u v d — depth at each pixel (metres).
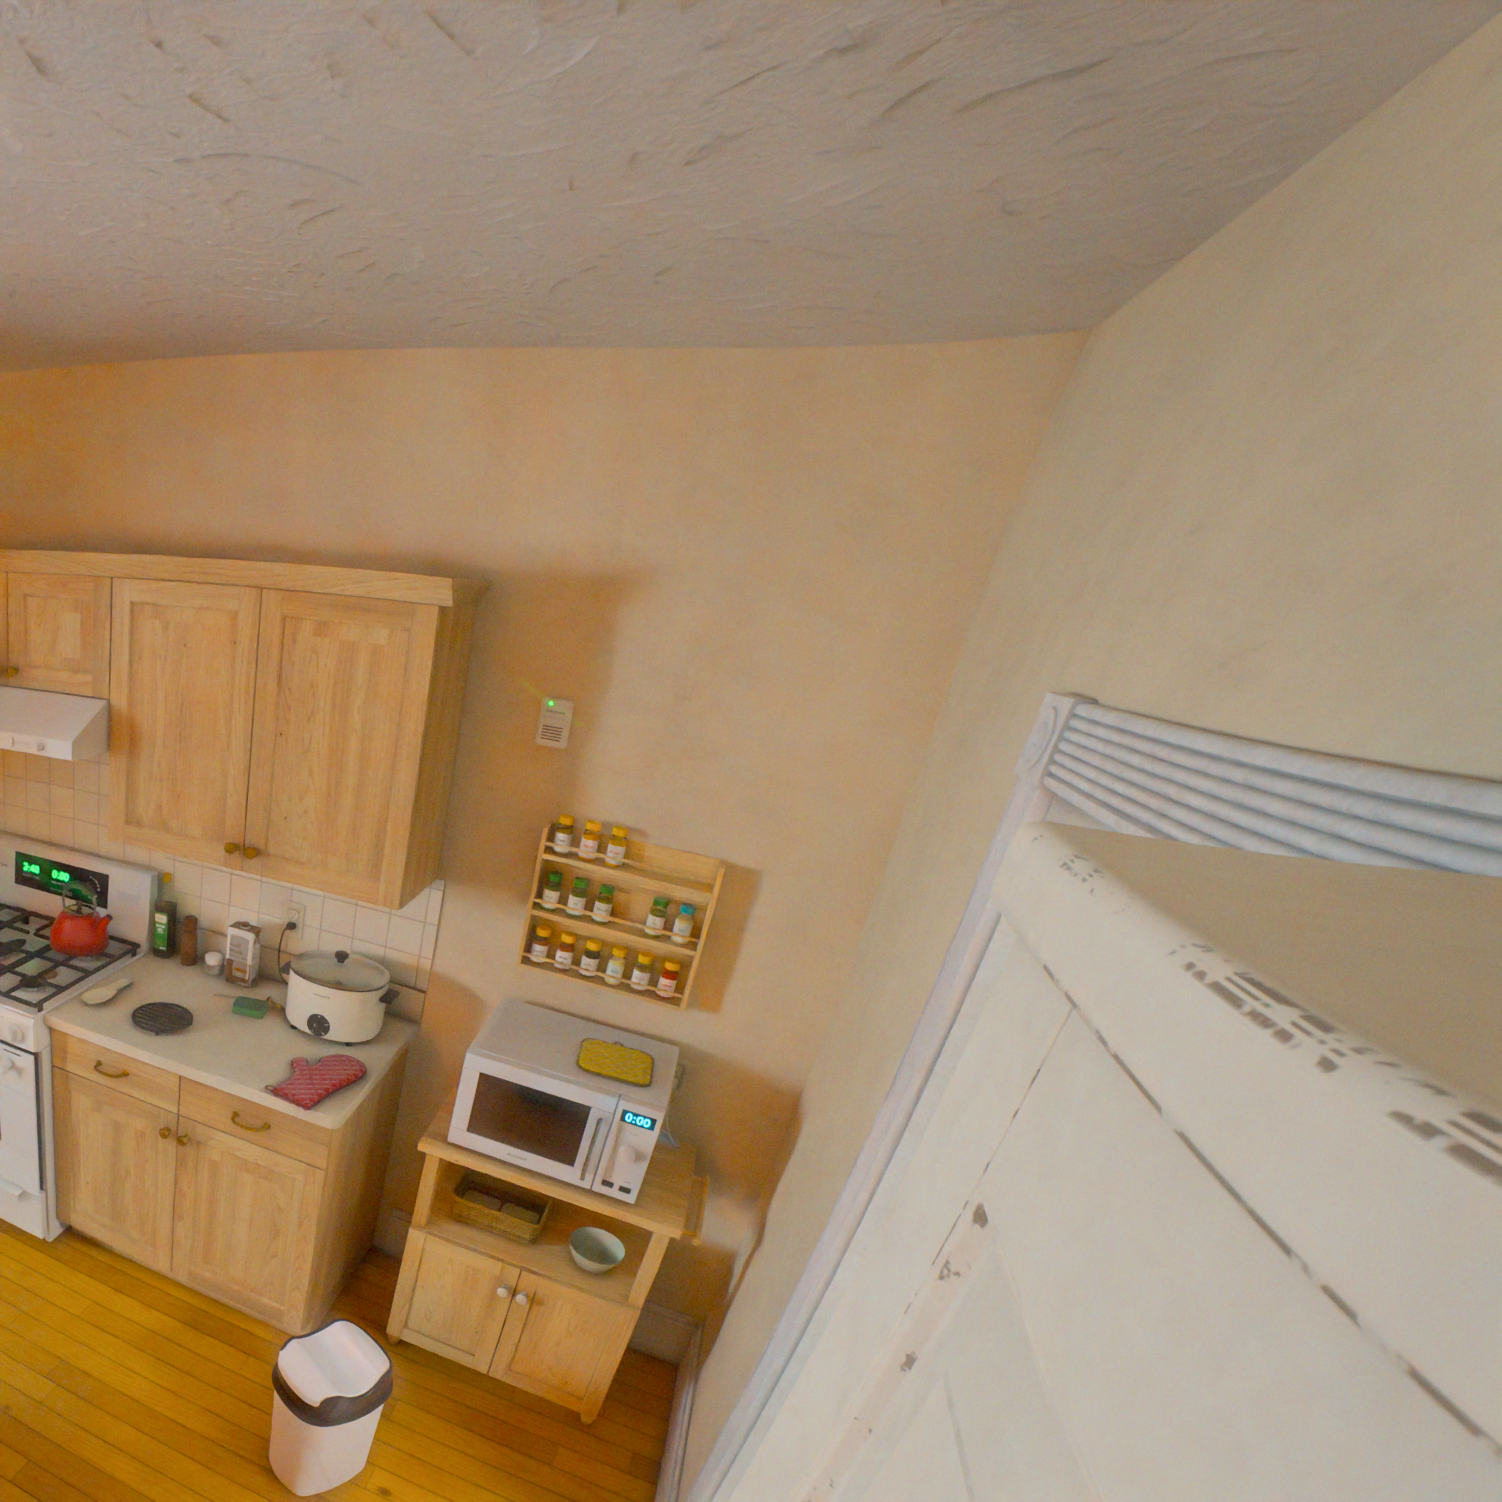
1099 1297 0.192
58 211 1.316
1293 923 0.195
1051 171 1.021
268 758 2.389
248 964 2.906
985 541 1.681
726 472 1.874
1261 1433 0.143
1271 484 0.841
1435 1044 0.138
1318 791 0.617
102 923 2.997
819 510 1.809
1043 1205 0.227
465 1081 2.322
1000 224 1.143
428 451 2.189
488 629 2.285
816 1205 1.760
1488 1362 0.106
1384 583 0.663
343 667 2.194
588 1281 2.384
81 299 1.829
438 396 2.124
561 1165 2.262
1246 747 0.707
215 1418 2.532
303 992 2.634
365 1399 2.161
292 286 1.666
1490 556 0.593
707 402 1.841
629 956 2.396
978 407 1.616
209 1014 2.774
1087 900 0.226
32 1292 2.936
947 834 1.543
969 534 1.690
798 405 1.758
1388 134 0.909
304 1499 2.306
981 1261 0.270
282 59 0.871
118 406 2.564
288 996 2.715
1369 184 0.900
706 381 1.827
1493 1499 0.115
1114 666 1.026
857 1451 0.317
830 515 1.802
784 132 0.949
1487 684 0.558
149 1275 3.039
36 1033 2.725
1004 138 0.956
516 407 2.045
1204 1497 0.150
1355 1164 0.127
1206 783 0.741
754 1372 1.726
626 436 1.950
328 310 1.823
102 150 1.097
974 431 1.631
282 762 2.377
